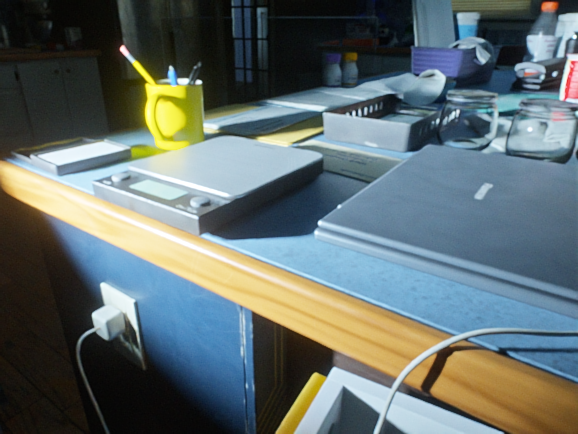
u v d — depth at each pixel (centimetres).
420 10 131.5
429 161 52.4
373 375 41.6
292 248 37.0
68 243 60.6
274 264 35.0
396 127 62.5
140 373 60.8
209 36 365.2
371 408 36.0
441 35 139.7
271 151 53.8
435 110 88.3
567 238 33.8
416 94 100.4
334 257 35.6
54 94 295.9
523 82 120.2
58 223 60.4
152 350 56.1
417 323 27.7
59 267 65.6
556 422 23.1
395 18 385.5
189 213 37.7
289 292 32.2
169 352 53.4
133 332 56.5
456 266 31.8
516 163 51.6
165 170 46.9
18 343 160.1
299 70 463.9
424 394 38.7
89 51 305.6
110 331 54.6
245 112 87.4
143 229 41.7
